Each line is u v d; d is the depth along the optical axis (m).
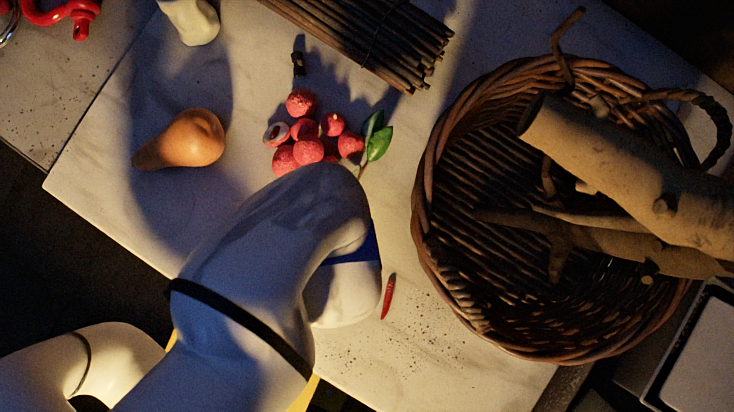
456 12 0.711
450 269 0.422
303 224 0.357
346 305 0.412
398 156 0.694
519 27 0.712
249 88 0.695
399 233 0.687
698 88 0.714
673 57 0.716
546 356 0.479
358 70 0.701
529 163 0.690
